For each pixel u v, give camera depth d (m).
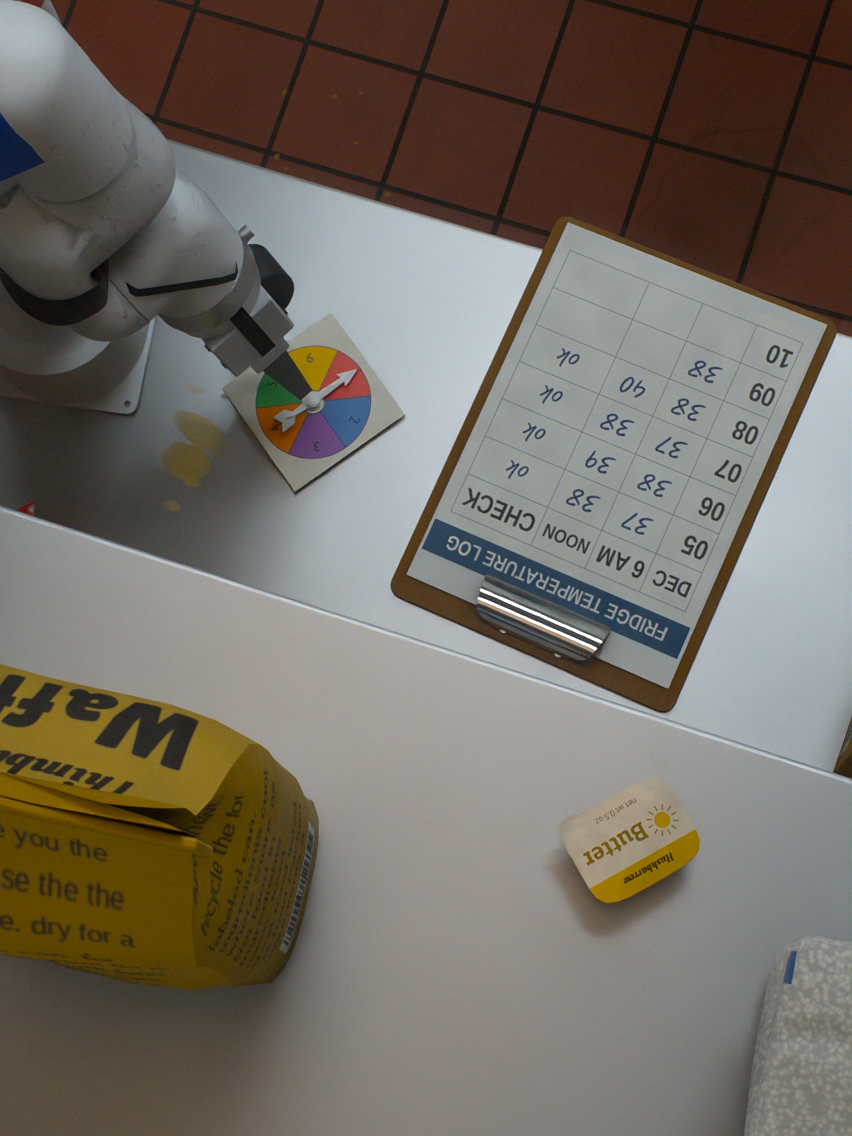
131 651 0.964
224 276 1.395
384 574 1.579
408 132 2.622
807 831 0.922
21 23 1.158
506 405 1.593
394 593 1.572
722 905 0.919
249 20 2.671
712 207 2.569
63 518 1.609
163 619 0.966
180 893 0.718
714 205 2.569
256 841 0.766
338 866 0.936
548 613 1.549
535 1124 0.906
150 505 1.606
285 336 1.626
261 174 1.655
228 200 1.653
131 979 0.798
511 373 1.598
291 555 1.588
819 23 2.607
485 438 1.589
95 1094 0.923
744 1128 0.891
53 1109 0.924
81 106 1.190
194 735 0.747
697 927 0.917
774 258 2.548
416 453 1.597
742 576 1.557
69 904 0.730
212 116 2.647
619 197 2.581
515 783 0.937
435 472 1.593
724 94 2.598
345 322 1.624
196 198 1.365
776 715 1.533
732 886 0.920
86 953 0.745
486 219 2.589
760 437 1.572
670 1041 0.908
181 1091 0.921
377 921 0.929
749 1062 0.904
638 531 1.564
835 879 0.917
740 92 2.597
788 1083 0.767
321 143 2.628
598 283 1.607
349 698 0.951
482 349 1.610
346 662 0.955
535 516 1.573
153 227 1.350
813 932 0.913
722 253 2.555
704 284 1.602
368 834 0.937
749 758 0.931
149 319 1.396
